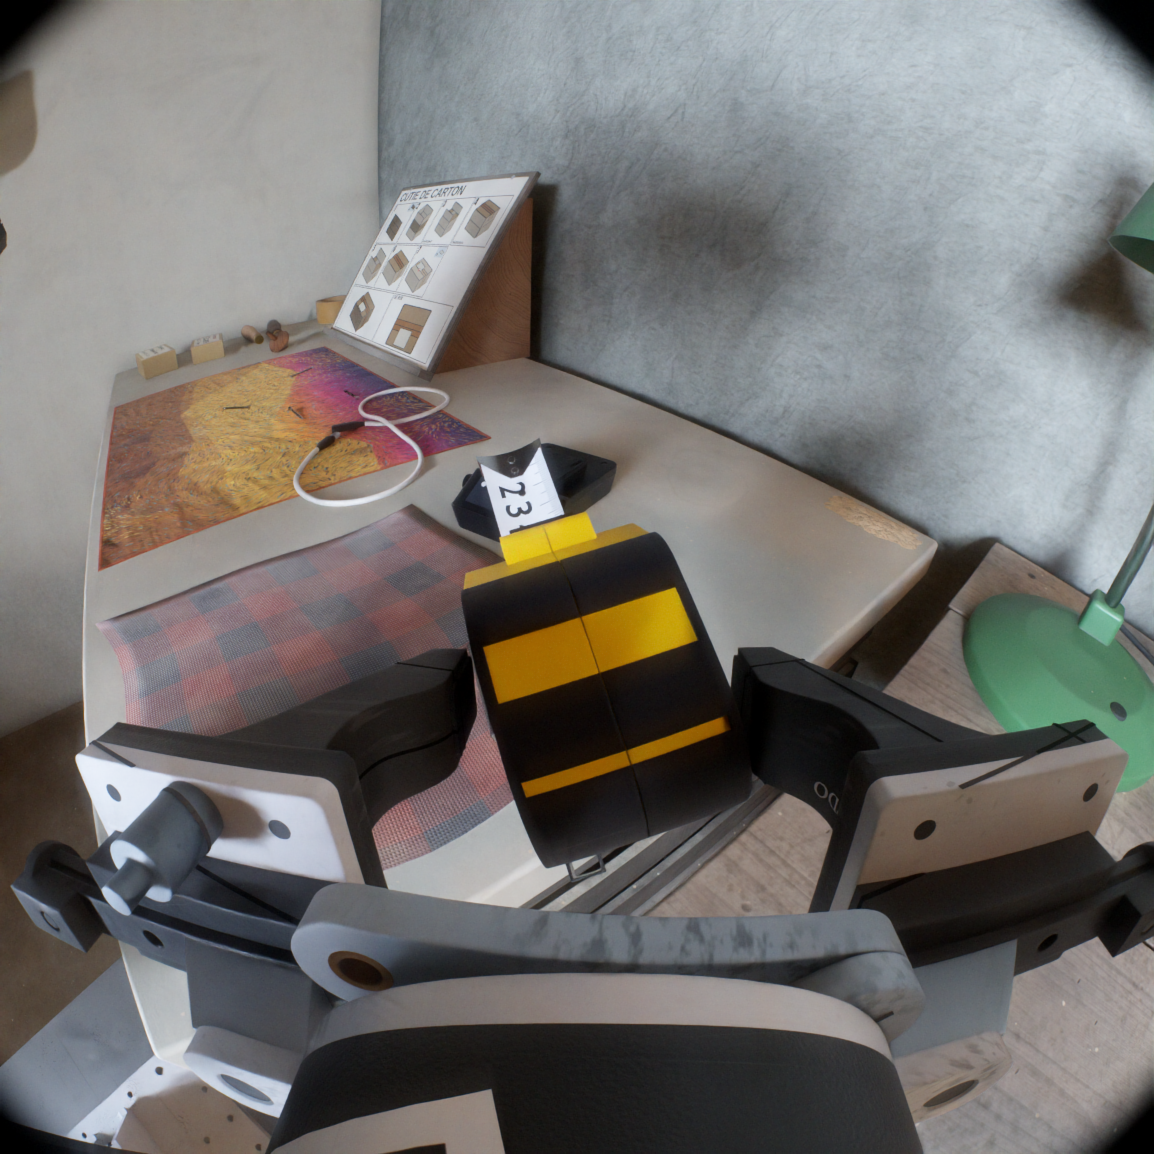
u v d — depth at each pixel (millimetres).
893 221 400
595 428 601
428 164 918
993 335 375
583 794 107
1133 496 317
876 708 93
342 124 960
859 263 446
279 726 90
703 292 601
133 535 410
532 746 108
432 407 643
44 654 1061
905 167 364
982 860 56
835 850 64
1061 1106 94
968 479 444
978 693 274
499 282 742
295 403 667
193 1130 252
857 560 416
